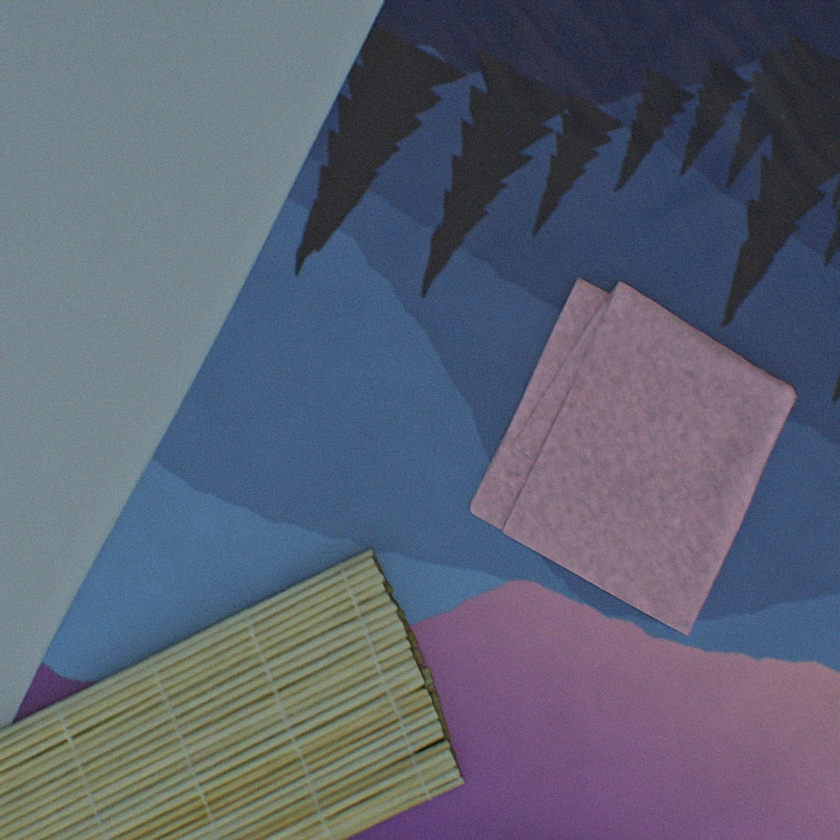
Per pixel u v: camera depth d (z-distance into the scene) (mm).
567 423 1184
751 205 1199
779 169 1201
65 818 1160
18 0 1210
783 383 1179
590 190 1200
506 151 1202
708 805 1170
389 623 1169
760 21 1209
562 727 1174
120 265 1197
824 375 1191
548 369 1189
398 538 1183
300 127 1204
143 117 1204
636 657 1177
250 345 1192
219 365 1191
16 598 1180
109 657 1177
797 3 1209
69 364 1192
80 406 1190
